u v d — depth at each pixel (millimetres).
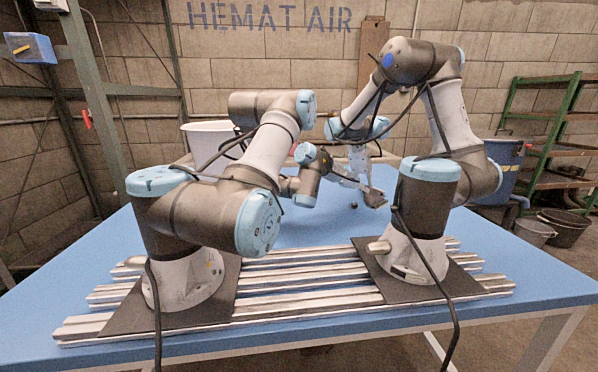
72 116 1693
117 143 962
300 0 1592
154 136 1830
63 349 322
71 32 787
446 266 395
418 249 363
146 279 357
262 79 1753
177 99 1747
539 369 510
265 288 408
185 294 335
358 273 420
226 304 349
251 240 249
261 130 361
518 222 1821
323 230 609
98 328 320
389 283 388
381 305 374
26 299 403
